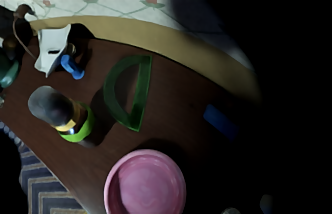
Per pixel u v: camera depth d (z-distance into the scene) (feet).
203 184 0.338
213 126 0.280
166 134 0.490
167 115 0.476
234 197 0.187
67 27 0.743
